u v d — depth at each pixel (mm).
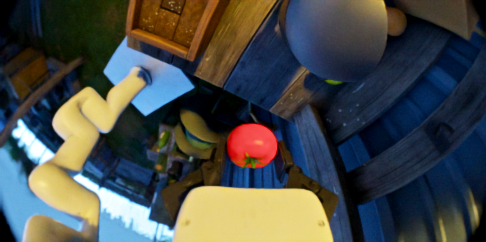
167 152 1665
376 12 60
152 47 275
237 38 267
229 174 1020
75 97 209
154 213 1588
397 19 128
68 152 155
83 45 871
